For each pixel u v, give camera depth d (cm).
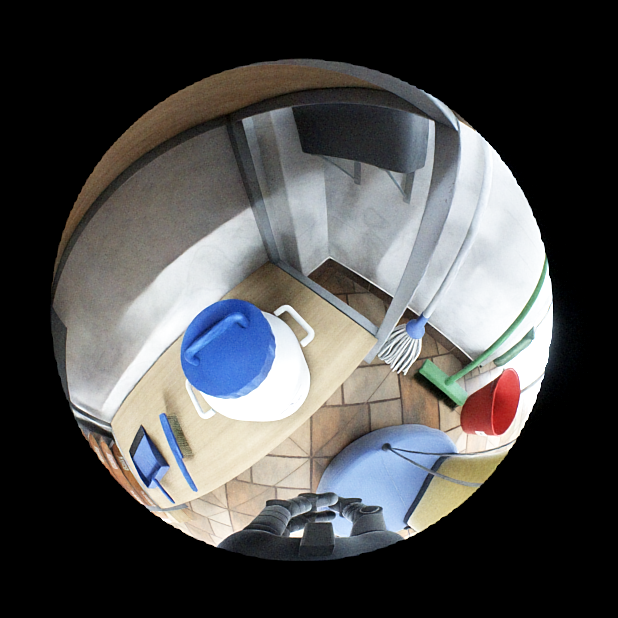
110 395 45.5
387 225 58.2
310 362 54.1
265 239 66.0
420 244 24.7
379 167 27.6
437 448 37.0
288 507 9.8
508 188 11.9
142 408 49.1
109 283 34.5
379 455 41.1
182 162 32.8
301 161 49.7
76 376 24.8
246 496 48.1
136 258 39.4
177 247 49.2
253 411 29.1
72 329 23.1
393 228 57.1
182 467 32.8
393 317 42.7
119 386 49.8
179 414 48.4
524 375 43.5
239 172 48.1
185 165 34.2
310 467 55.1
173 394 52.2
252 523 6.0
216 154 38.3
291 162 47.7
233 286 77.2
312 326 59.9
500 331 39.5
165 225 41.8
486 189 16.1
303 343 36.5
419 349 56.6
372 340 54.9
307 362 54.2
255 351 26.6
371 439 49.0
